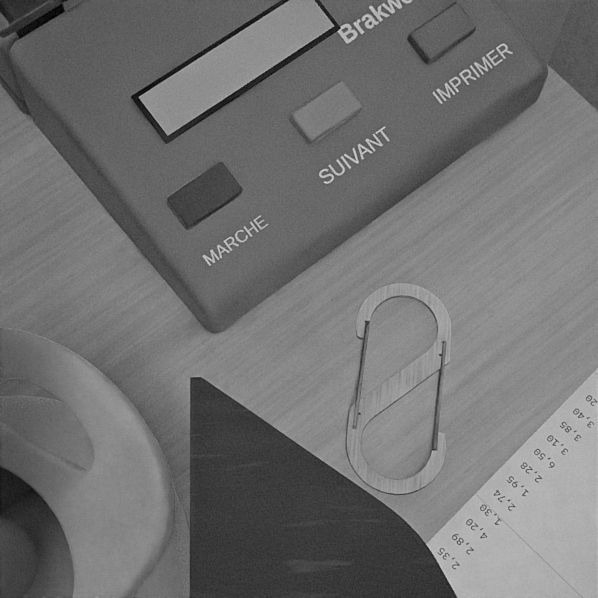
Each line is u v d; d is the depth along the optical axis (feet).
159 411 1.212
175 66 1.223
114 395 0.399
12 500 0.522
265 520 0.299
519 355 1.247
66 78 1.202
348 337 1.253
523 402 1.224
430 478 1.175
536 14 3.612
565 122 1.378
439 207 1.324
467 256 1.298
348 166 1.230
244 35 1.239
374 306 1.257
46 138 1.354
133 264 1.285
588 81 3.938
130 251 1.292
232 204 1.199
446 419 1.215
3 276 1.276
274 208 1.207
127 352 1.240
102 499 0.403
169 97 1.207
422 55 1.273
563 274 1.291
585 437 1.208
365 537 0.284
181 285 1.185
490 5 1.311
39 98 1.208
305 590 0.254
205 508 0.310
